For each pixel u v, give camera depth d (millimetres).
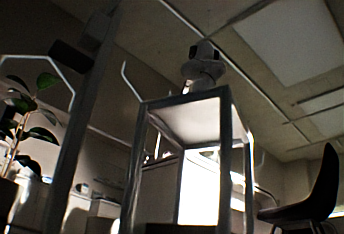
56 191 837
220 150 890
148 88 5562
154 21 4645
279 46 4709
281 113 6680
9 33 3625
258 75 5607
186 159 1481
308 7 3829
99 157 4642
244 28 4470
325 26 4086
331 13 3817
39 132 1835
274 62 5107
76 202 3614
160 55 5430
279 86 5832
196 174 1554
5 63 3474
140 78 5479
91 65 1101
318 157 9027
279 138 8034
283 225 1494
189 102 1064
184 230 890
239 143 1348
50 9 4313
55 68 4095
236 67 5380
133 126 4954
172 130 1370
